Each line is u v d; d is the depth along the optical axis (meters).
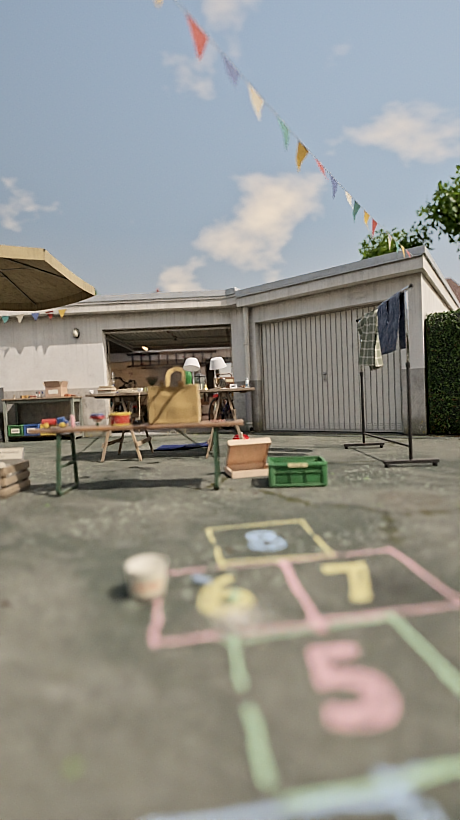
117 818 0.584
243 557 1.523
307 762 0.660
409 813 0.573
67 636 1.049
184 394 2.702
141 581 1.193
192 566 1.459
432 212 12.961
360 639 0.985
